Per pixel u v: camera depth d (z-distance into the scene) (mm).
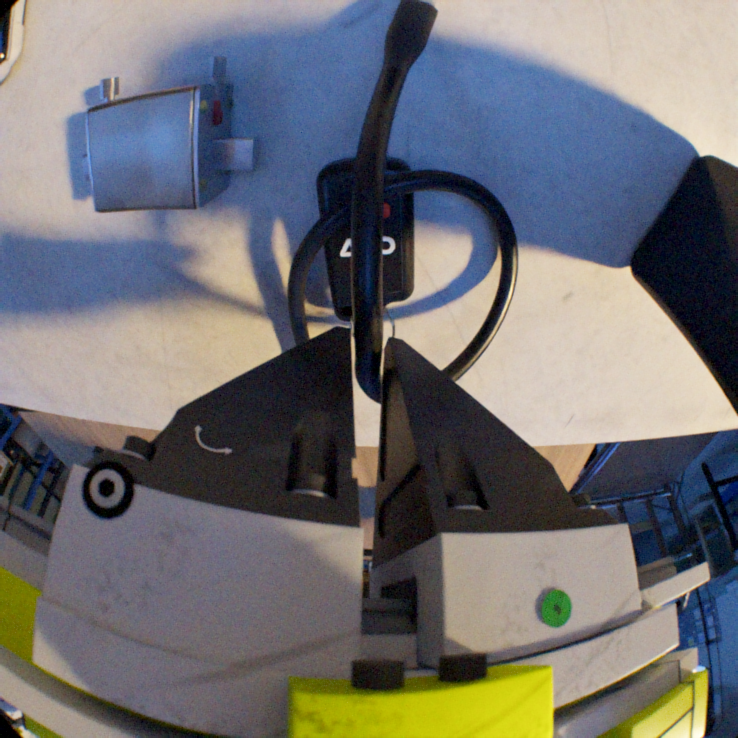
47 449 1838
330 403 70
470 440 71
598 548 51
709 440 1090
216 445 52
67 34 60
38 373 204
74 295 158
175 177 97
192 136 88
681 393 206
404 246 131
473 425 76
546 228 137
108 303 163
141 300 163
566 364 189
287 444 57
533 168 120
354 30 87
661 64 76
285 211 136
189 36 81
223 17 77
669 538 3068
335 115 110
